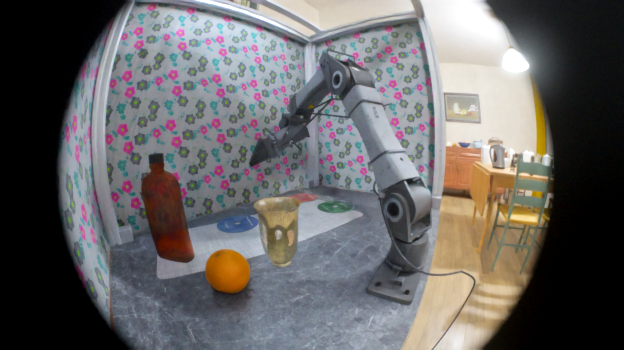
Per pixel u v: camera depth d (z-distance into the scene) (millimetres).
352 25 663
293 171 872
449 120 2839
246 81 630
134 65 321
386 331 167
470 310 630
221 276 223
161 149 438
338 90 356
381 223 487
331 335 175
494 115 2203
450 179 2653
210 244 390
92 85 200
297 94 539
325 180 929
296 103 551
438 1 1065
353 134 801
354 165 821
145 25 297
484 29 1116
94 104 228
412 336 636
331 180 909
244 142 656
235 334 169
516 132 1906
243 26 570
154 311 166
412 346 569
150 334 121
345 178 860
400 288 230
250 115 667
